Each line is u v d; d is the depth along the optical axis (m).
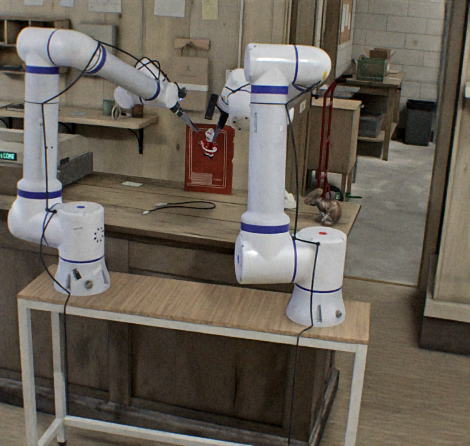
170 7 4.777
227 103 2.913
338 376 3.610
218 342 2.989
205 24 4.750
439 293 4.001
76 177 3.459
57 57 2.464
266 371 2.968
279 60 2.280
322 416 3.211
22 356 2.641
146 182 3.520
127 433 2.980
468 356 4.010
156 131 5.047
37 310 3.188
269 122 2.312
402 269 5.216
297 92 2.514
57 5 4.985
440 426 3.346
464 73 3.633
